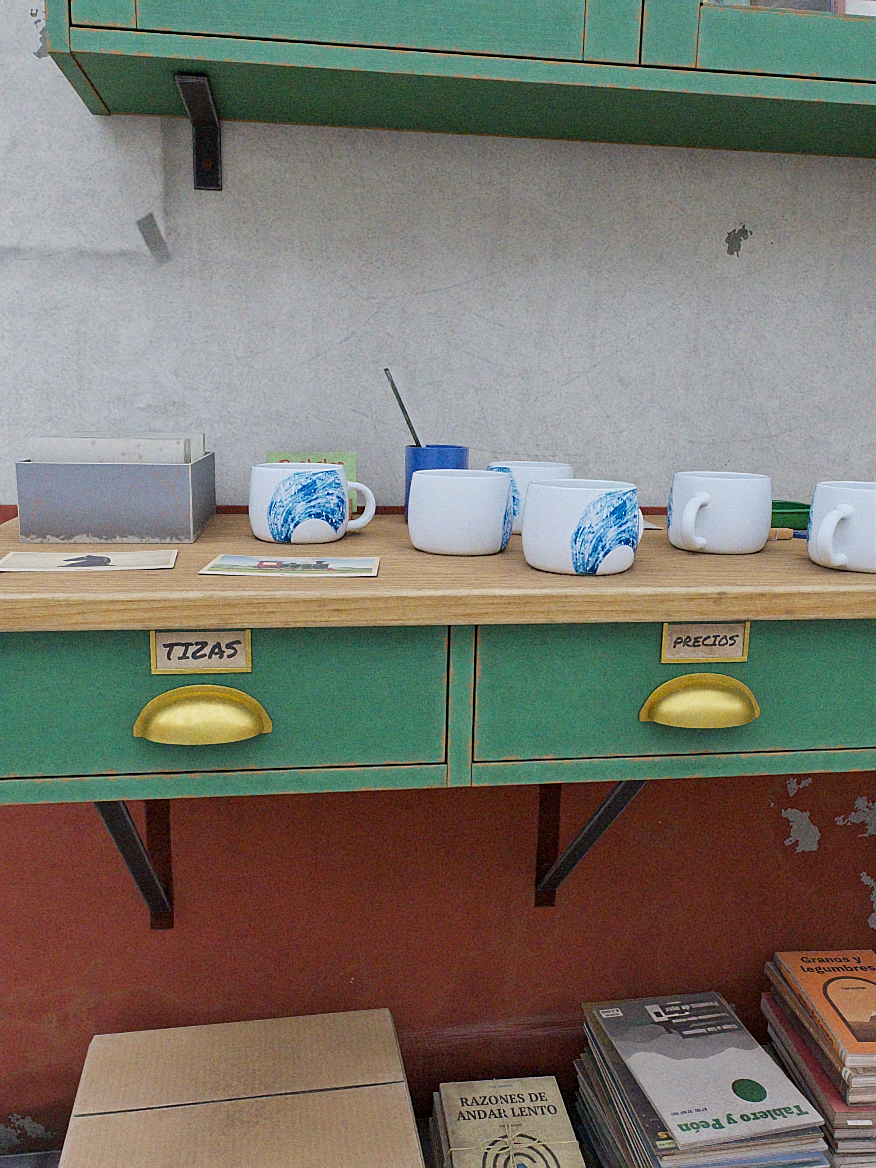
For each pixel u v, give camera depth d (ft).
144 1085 3.664
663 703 2.665
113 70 3.068
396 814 4.254
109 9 2.895
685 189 3.918
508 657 2.617
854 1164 3.789
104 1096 3.603
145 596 2.367
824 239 4.041
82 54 2.926
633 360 4.026
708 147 3.865
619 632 2.649
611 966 4.562
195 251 3.700
